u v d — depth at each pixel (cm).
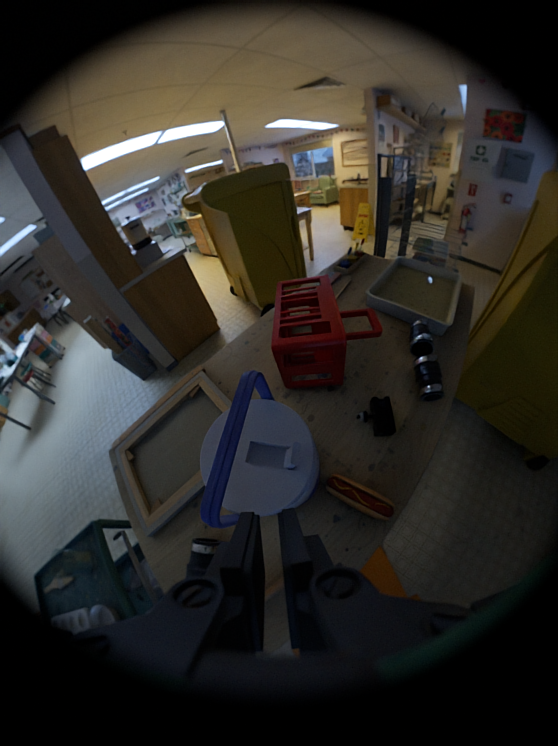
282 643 16.0
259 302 171.7
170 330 162.2
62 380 221.9
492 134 80.4
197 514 35.6
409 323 58.7
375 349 55.3
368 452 38.0
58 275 123.4
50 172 51.3
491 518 53.7
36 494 104.1
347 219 314.4
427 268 71.4
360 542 26.7
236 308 221.8
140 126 124.5
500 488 60.7
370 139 183.3
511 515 49.3
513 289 51.0
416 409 40.9
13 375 136.9
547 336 37.3
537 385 46.3
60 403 187.0
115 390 177.8
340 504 32.5
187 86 87.5
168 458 45.6
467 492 67.6
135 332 138.1
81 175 64.4
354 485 32.0
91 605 19.4
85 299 152.3
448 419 96.4
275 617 19.7
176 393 57.7
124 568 48.1
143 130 136.6
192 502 37.5
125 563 49.6
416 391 43.8
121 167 218.9
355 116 254.8
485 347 61.8
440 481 76.9
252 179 102.8
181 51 46.1
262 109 185.9
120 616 19.0
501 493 58.9
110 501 101.2
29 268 423.2
